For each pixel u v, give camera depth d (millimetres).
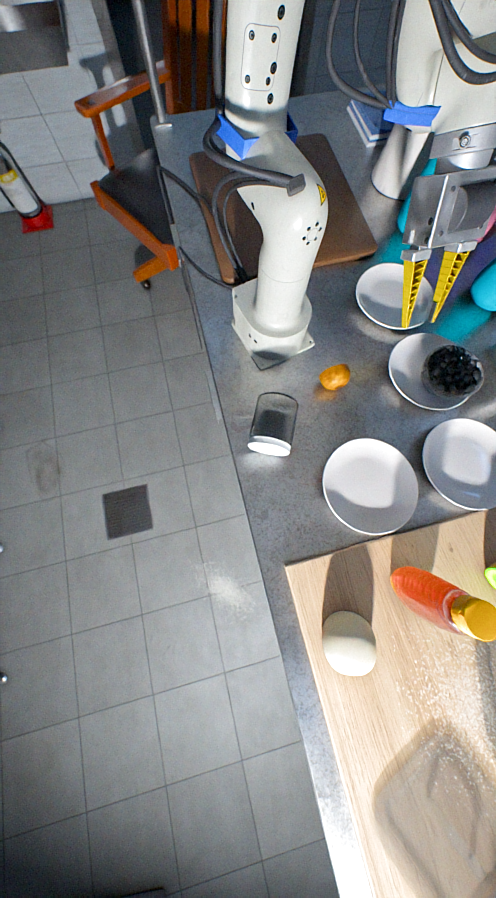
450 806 376
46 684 1152
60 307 1624
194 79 2182
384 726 398
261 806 1063
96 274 1688
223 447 1423
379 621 432
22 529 1307
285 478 505
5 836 1030
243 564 1282
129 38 2307
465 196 341
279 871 1017
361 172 708
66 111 1468
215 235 630
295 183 295
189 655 1186
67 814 1048
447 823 371
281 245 349
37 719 1122
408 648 423
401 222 632
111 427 1441
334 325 590
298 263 373
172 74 1163
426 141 586
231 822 1050
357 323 592
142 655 1184
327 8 1364
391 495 492
